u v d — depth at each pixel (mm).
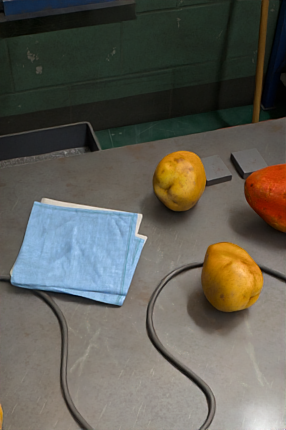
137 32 2045
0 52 1972
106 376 691
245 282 683
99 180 870
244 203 846
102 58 2086
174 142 917
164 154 902
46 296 744
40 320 733
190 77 2240
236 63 2246
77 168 883
